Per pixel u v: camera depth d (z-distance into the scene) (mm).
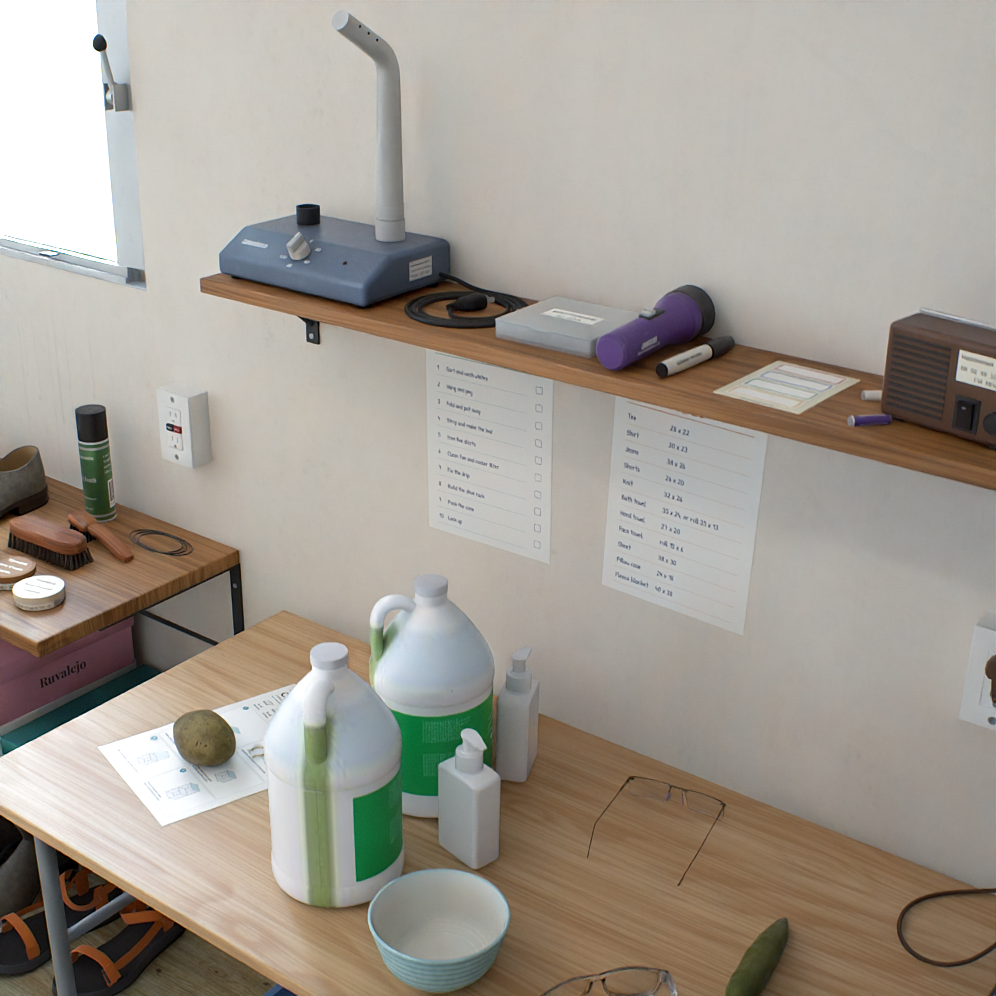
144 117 2155
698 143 1616
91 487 2398
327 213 1992
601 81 1666
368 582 2181
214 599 2427
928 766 1692
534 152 1753
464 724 1737
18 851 2712
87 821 1764
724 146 1598
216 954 2619
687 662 1861
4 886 2686
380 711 1590
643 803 1820
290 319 2102
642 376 1549
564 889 1663
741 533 1748
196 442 2276
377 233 1830
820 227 1560
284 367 2142
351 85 1893
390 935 1541
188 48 2053
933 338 1375
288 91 1964
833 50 1488
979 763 1650
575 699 2001
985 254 1460
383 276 1762
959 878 1715
